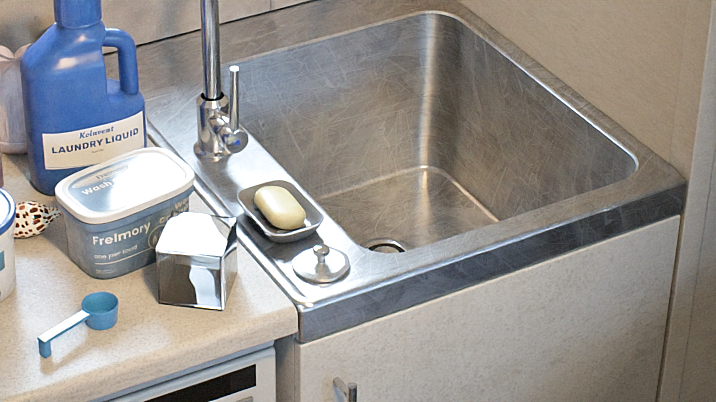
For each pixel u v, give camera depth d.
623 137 2.370
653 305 2.371
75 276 2.129
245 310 2.068
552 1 2.480
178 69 2.543
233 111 2.263
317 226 2.177
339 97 2.670
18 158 2.350
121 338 2.028
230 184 2.293
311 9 2.688
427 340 2.196
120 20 2.564
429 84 2.730
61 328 2.006
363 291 2.106
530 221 2.211
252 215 2.195
